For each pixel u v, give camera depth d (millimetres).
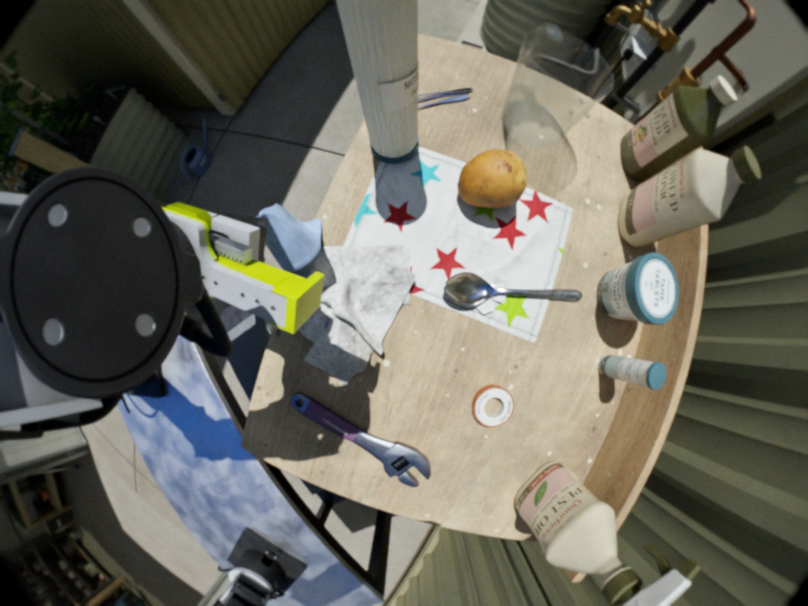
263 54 1135
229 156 1263
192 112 1286
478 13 1238
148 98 1133
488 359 357
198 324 110
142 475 1165
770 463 125
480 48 1238
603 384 355
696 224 233
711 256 338
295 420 353
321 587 403
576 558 189
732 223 301
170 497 411
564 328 359
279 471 458
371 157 371
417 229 364
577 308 361
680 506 245
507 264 363
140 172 1020
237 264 146
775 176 180
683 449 297
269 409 353
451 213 366
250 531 404
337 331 322
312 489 868
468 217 366
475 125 374
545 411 353
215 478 416
